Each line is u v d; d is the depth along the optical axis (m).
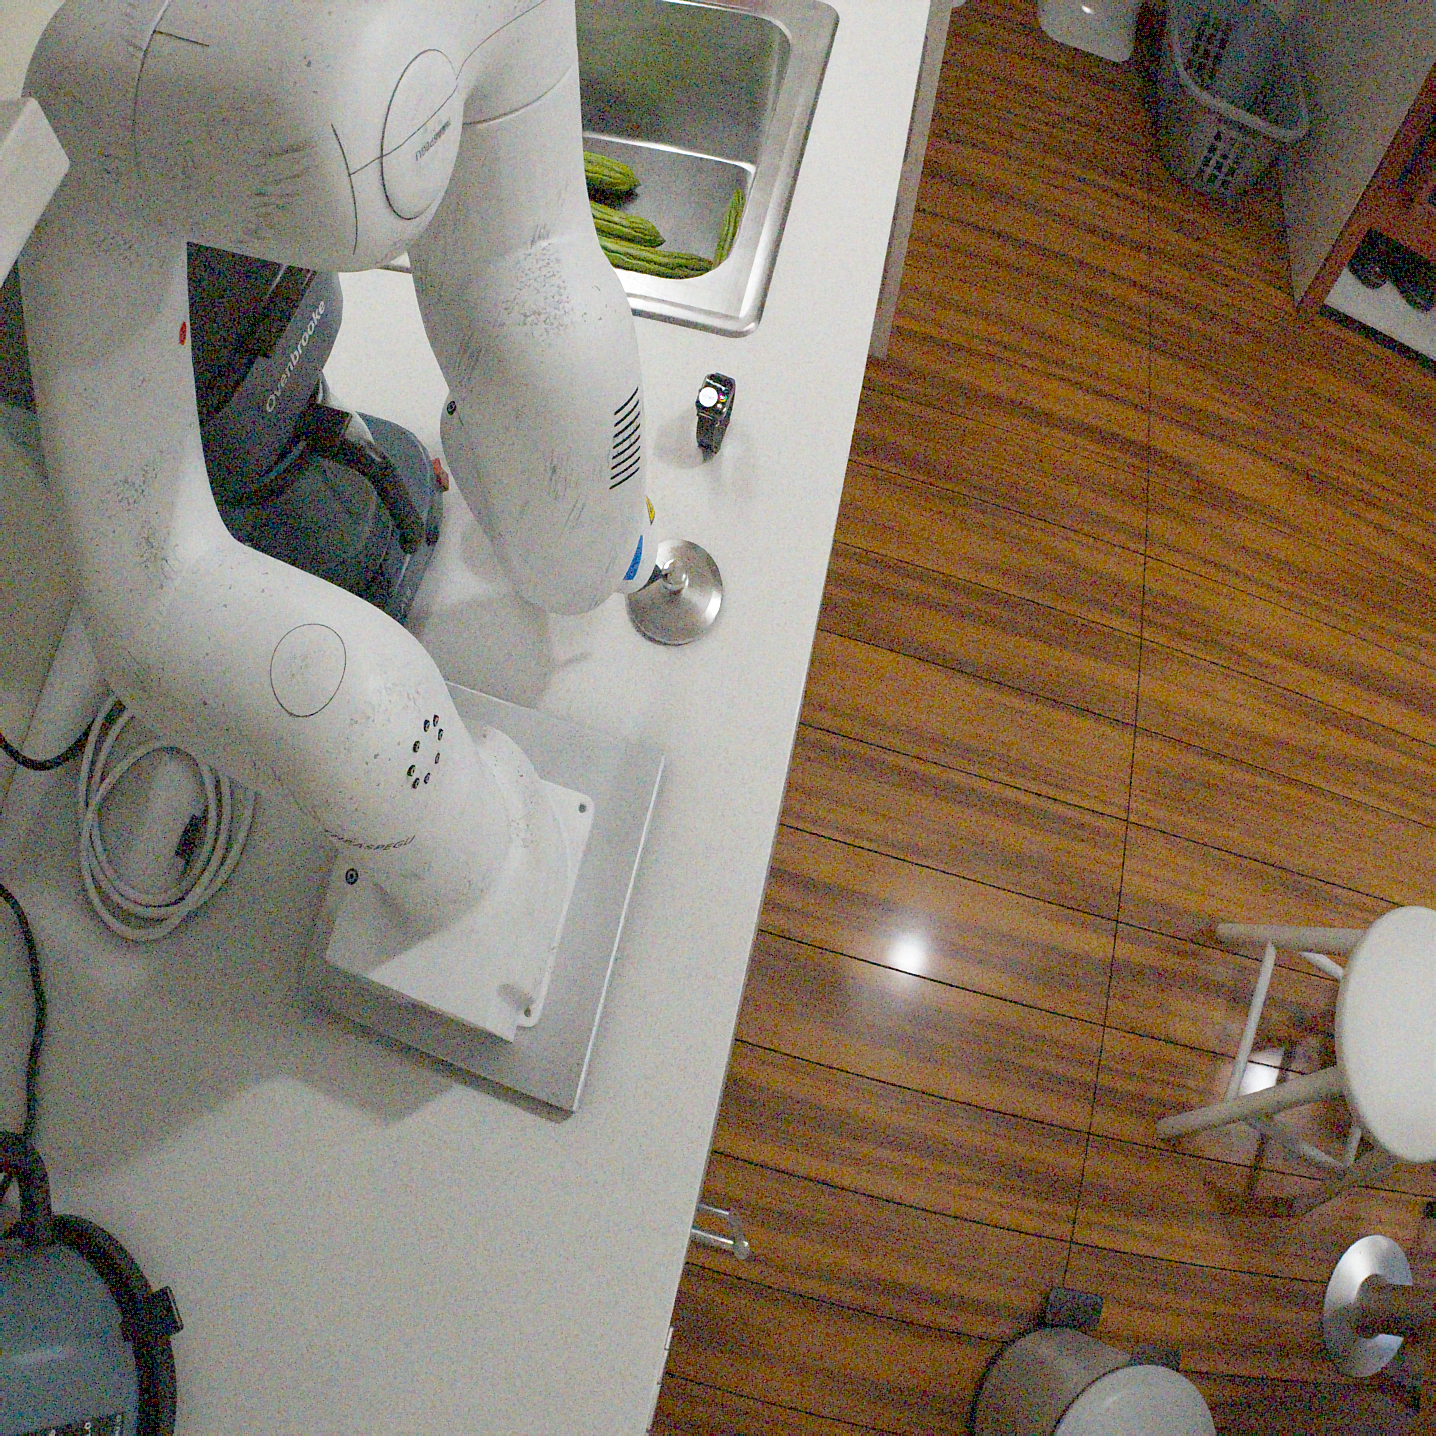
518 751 0.554
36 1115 0.565
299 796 0.356
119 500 0.329
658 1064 0.590
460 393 0.371
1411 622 1.702
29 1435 0.380
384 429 0.681
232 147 0.221
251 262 0.429
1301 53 1.942
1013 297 1.908
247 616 0.350
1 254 0.157
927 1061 1.466
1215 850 1.564
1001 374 1.845
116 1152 0.561
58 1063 0.577
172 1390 0.509
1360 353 1.909
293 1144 0.569
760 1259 1.378
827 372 0.740
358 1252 0.551
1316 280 1.830
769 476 0.712
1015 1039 1.475
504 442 0.374
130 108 0.223
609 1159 0.573
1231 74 2.086
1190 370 1.866
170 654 0.349
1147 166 2.054
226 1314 0.534
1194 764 1.610
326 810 0.360
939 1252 1.379
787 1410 1.309
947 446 1.791
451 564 0.690
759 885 0.624
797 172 0.804
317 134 0.218
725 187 1.022
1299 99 1.802
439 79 0.240
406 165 0.240
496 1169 0.569
